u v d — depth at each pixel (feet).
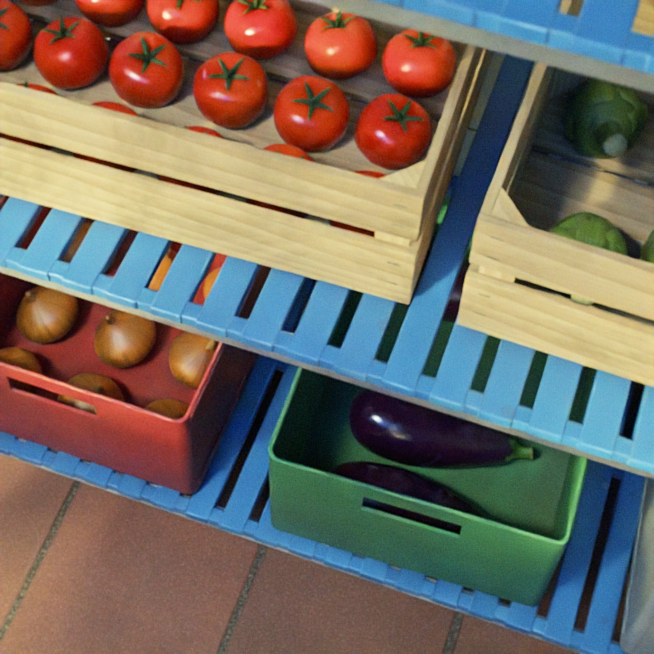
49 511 5.133
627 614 4.233
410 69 3.696
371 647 4.851
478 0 2.207
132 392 4.749
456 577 4.310
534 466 4.617
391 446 4.463
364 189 3.089
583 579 4.398
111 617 4.893
